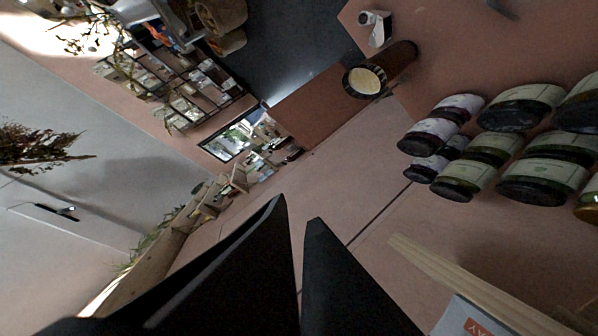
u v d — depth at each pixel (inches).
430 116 11.56
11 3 102.15
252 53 89.02
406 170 14.32
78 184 86.56
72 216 76.13
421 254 7.45
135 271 37.49
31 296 59.57
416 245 7.87
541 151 9.37
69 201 80.57
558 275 9.07
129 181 103.29
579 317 4.78
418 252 7.58
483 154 11.13
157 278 39.26
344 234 19.77
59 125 96.92
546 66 8.29
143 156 119.18
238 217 45.09
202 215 72.91
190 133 142.43
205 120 143.27
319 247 3.26
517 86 9.37
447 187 10.65
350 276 2.51
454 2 8.41
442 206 15.73
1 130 46.57
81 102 113.47
